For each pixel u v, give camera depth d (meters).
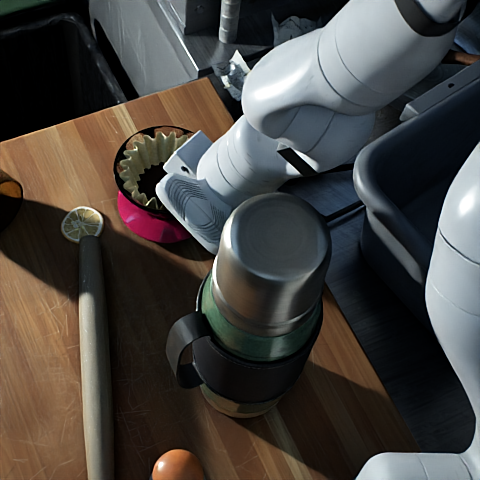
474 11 1.176
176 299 0.908
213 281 0.647
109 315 0.891
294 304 0.608
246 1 1.149
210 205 0.758
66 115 1.785
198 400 0.855
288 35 1.143
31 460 0.810
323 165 0.650
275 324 0.632
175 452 0.754
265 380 0.716
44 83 1.673
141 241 0.939
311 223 0.603
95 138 1.001
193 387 0.787
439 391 0.930
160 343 0.882
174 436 0.835
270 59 0.617
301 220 0.604
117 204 0.959
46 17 1.555
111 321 0.888
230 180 0.730
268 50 1.158
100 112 1.020
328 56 0.535
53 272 0.910
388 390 0.924
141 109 1.028
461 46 1.181
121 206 0.944
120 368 0.864
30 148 0.985
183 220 0.754
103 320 0.862
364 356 0.896
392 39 0.472
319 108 0.612
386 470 0.542
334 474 0.831
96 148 0.994
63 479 0.804
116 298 0.902
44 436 0.823
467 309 0.440
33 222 0.937
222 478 0.819
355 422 0.860
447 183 1.062
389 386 0.927
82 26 1.553
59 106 1.751
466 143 1.020
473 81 0.932
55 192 0.959
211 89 1.054
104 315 0.866
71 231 0.933
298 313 0.630
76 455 0.817
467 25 1.186
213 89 1.054
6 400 0.836
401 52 0.478
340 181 1.055
